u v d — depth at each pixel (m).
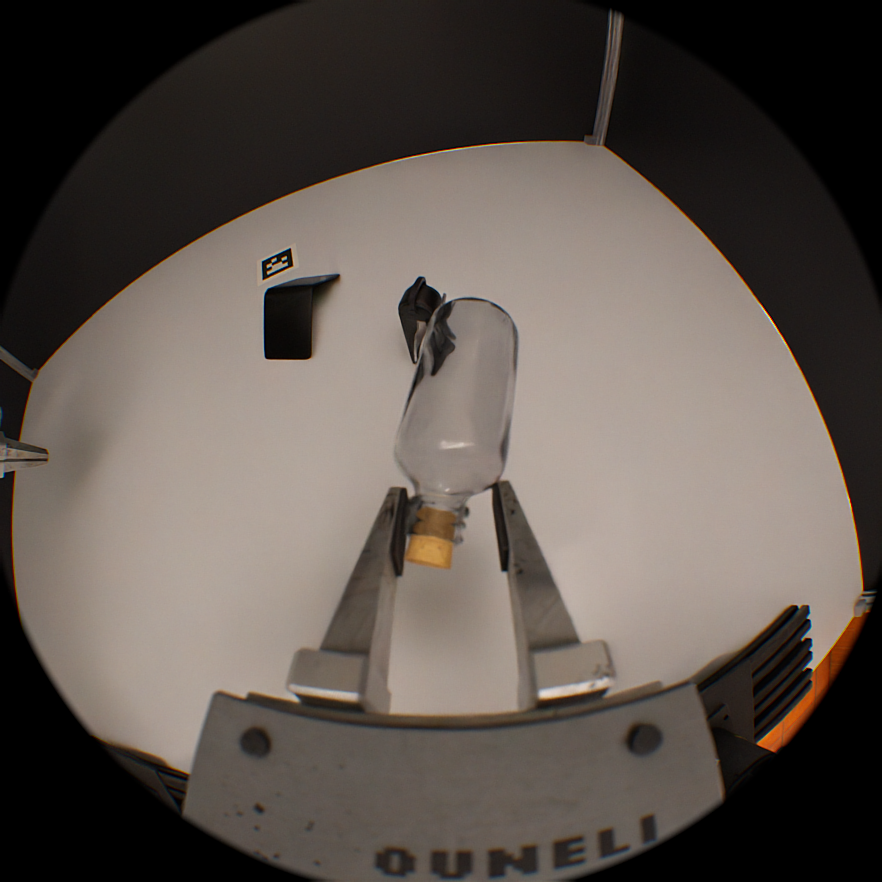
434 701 0.225
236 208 0.449
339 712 0.058
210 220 0.444
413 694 0.228
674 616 0.229
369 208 0.424
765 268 0.295
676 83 0.231
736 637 0.210
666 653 0.219
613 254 0.365
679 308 0.332
